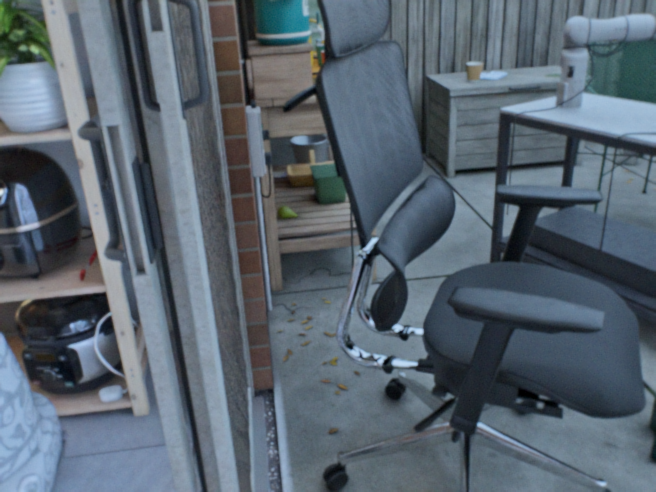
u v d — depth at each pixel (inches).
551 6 166.12
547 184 148.13
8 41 63.36
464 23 164.18
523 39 167.99
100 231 67.77
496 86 147.35
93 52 27.58
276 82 92.56
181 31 37.29
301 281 109.10
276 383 82.99
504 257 68.61
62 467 70.72
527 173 156.09
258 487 66.60
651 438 70.55
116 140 29.97
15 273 71.34
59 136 63.17
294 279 109.91
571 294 59.23
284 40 91.44
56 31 59.11
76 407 76.94
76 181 85.44
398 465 68.61
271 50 90.22
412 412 76.46
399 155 61.87
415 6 160.67
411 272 110.25
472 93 147.19
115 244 33.98
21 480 55.31
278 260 103.91
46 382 76.96
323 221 108.81
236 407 52.33
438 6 161.50
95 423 77.35
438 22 163.14
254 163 86.74
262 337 78.63
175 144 29.93
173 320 37.09
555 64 172.06
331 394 80.35
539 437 71.52
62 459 68.59
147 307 33.05
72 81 61.13
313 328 94.97
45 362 75.61
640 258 89.49
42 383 77.12
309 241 103.96
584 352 50.87
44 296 70.05
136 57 30.04
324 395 80.24
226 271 58.88
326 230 105.51
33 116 62.52
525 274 62.76
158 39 27.91
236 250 71.99
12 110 61.99
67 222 73.40
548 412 50.33
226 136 67.60
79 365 76.59
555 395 48.87
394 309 51.55
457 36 165.31
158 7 28.02
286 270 113.26
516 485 65.27
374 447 64.87
